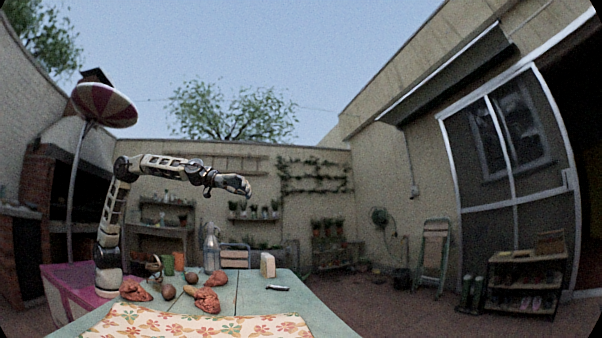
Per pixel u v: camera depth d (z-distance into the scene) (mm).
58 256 867
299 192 3389
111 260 517
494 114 1067
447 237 1524
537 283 360
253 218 2886
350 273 2845
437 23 1446
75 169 657
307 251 3137
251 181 3206
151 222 2390
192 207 2745
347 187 3684
